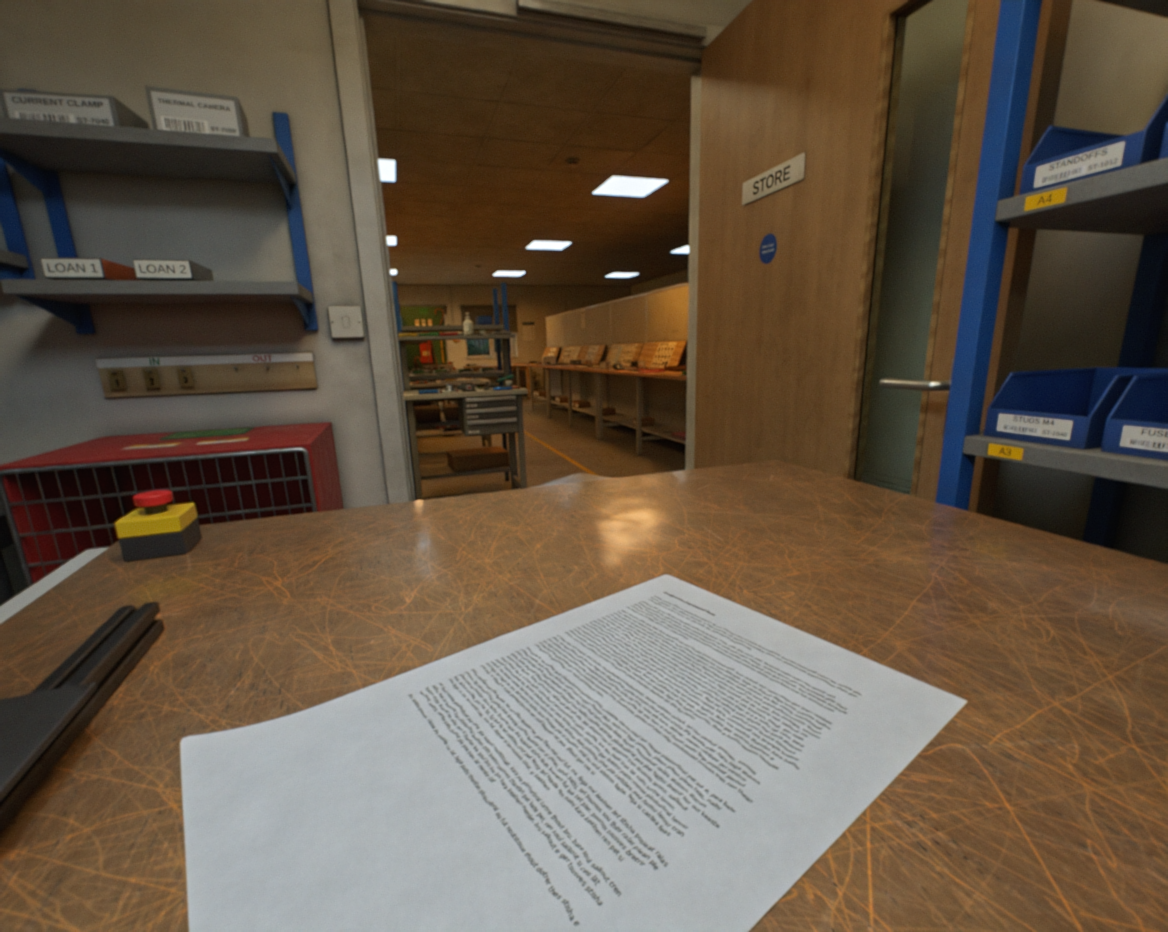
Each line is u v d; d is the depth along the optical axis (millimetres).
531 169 4572
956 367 874
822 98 1256
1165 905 240
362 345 1574
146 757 349
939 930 233
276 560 682
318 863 272
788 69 1349
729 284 1679
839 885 253
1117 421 711
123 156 1196
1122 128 1001
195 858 276
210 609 553
